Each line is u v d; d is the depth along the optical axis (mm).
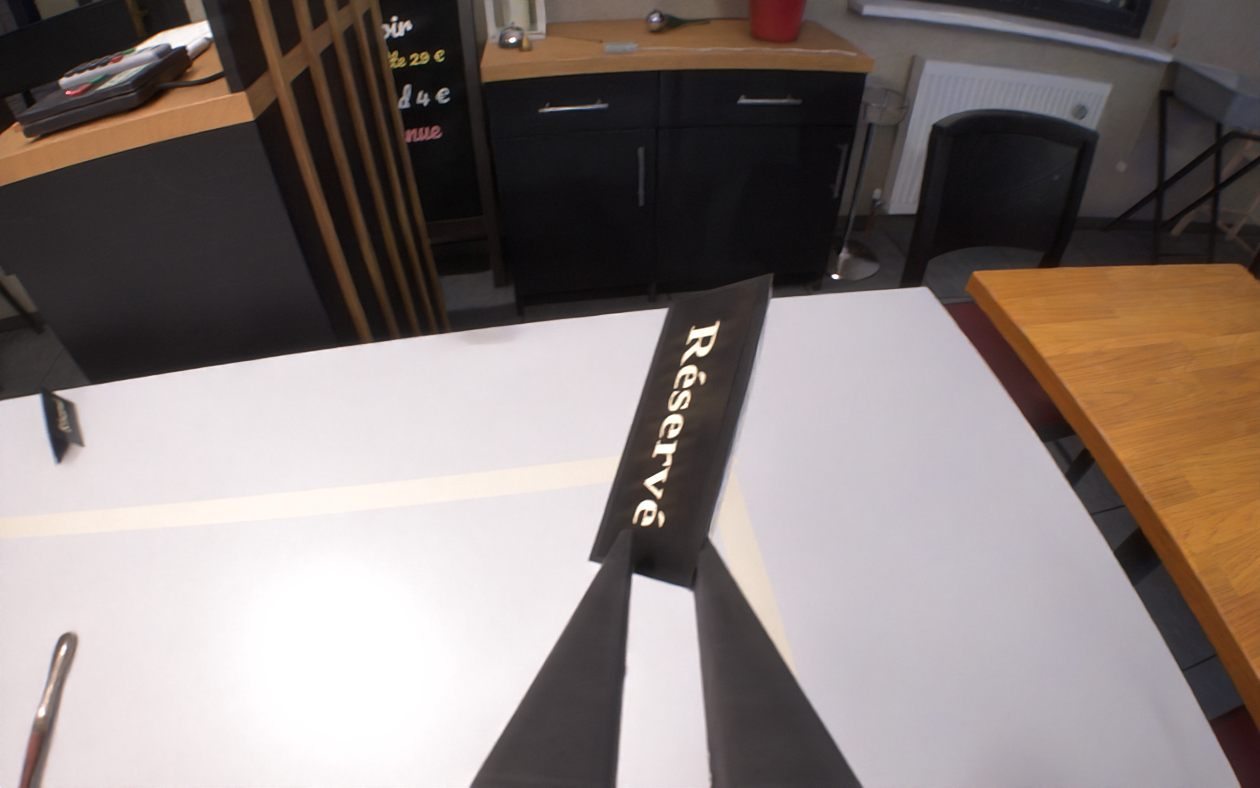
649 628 487
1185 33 1737
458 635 480
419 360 710
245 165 597
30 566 492
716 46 1422
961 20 1620
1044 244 1222
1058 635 462
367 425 639
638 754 415
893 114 1772
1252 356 700
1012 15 1747
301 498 571
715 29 1556
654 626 488
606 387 678
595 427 638
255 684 437
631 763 411
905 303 787
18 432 624
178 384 685
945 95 1822
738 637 136
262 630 472
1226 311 777
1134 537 860
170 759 385
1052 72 1803
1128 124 2034
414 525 553
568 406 658
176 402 663
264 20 552
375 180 973
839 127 1574
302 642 467
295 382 686
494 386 679
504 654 470
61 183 552
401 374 694
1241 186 2305
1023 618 476
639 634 483
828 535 545
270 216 648
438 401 664
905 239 2271
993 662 451
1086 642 454
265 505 563
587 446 620
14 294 1864
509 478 592
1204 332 736
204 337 751
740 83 1458
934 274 2108
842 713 432
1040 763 388
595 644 133
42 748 370
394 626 483
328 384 683
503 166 1542
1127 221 2306
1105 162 2165
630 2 1612
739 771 95
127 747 385
